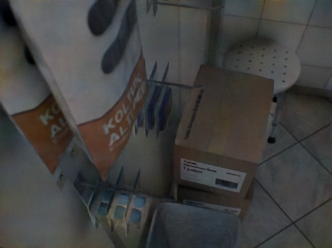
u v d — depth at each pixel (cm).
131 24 23.1
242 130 105.6
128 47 23.2
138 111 29.6
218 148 102.5
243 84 115.1
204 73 118.0
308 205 165.1
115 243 76.1
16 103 22.6
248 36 171.0
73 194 48.1
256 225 160.5
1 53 19.3
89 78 19.8
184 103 144.0
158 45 79.5
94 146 25.4
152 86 61.3
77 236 52.8
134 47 24.4
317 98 198.3
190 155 106.4
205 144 103.4
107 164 28.1
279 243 156.0
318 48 168.1
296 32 162.9
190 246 149.0
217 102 111.3
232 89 114.0
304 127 188.2
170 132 122.5
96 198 49.7
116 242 76.8
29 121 24.4
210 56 190.7
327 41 163.5
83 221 54.1
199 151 103.1
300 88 197.1
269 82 115.9
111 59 20.7
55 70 18.3
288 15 156.0
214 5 161.9
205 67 119.4
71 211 48.6
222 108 110.0
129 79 24.7
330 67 176.7
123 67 22.8
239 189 118.1
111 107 23.3
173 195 168.8
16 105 22.8
